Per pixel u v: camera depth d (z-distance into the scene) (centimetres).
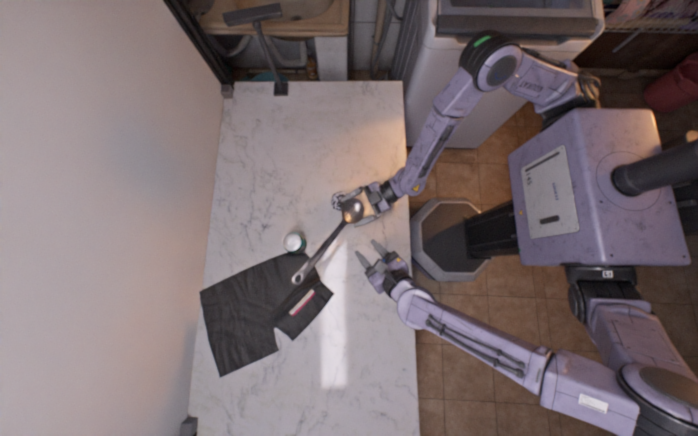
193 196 86.1
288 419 82.3
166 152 73.3
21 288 40.8
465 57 51.5
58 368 46.1
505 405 148.6
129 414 61.0
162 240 71.8
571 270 55.5
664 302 158.9
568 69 55.7
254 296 90.1
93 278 52.4
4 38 38.8
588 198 51.4
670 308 158.1
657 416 27.9
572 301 55.0
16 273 40.2
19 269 40.6
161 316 71.5
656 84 180.6
